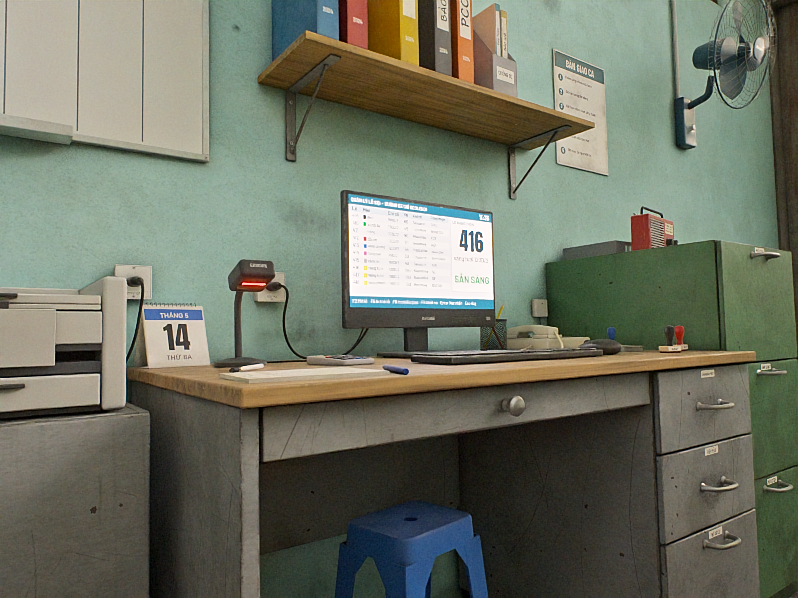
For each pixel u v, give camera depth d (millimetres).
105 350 865
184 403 909
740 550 1390
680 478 1255
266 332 1433
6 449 764
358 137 1625
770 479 1651
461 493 1714
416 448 1636
